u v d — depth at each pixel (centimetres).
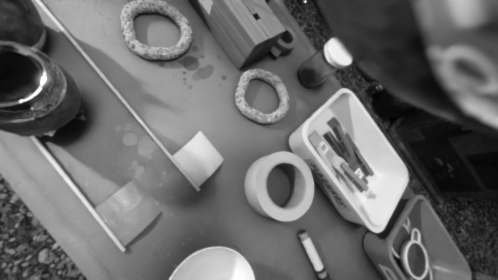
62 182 27.8
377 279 44.7
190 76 38.5
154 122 34.2
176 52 36.9
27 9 24.9
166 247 30.8
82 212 27.9
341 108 48.0
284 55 48.6
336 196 40.8
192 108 37.3
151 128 33.8
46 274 77.1
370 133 46.6
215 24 40.1
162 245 30.5
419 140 161.6
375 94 174.7
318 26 173.4
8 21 23.7
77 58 31.9
